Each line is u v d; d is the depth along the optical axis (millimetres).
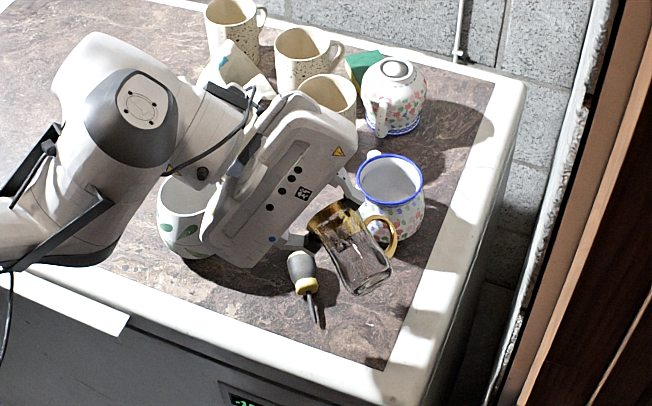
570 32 1360
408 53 1260
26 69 1260
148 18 1339
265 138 758
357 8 1519
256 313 941
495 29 1424
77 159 625
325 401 939
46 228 660
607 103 439
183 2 1369
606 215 411
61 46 1297
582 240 508
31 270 1004
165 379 1094
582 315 480
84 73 668
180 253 962
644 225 404
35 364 1324
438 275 973
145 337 1010
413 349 905
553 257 554
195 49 1276
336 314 938
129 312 963
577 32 1354
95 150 615
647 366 472
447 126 1145
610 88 431
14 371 1424
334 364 895
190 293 961
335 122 740
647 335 450
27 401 1554
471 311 1435
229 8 1220
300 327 927
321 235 806
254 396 1001
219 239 808
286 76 1126
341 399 899
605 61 481
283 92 1157
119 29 1322
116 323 960
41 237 655
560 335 505
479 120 1153
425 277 972
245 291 962
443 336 928
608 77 426
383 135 1097
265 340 917
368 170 979
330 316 937
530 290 593
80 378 1265
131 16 1346
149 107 649
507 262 1895
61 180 641
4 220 628
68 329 1115
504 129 1141
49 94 1215
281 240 817
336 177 769
